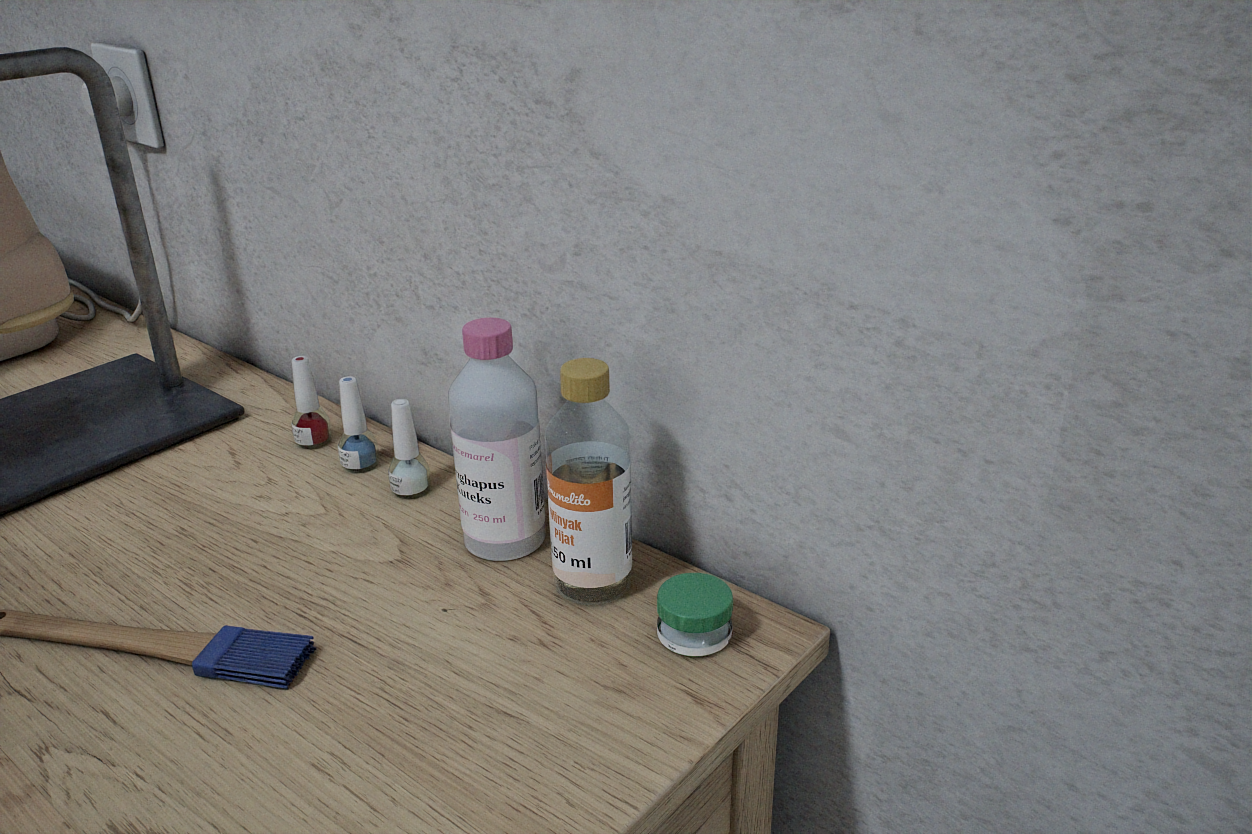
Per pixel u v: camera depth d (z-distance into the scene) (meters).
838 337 0.552
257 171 0.858
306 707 0.571
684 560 0.696
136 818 0.506
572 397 0.591
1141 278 0.443
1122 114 0.424
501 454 0.650
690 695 0.574
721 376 0.615
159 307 0.876
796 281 0.556
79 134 1.045
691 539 0.683
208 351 1.003
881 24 0.475
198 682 0.590
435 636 0.622
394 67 0.701
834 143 0.512
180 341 1.026
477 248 0.714
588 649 0.610
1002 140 0.459
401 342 0.815
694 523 0.676
